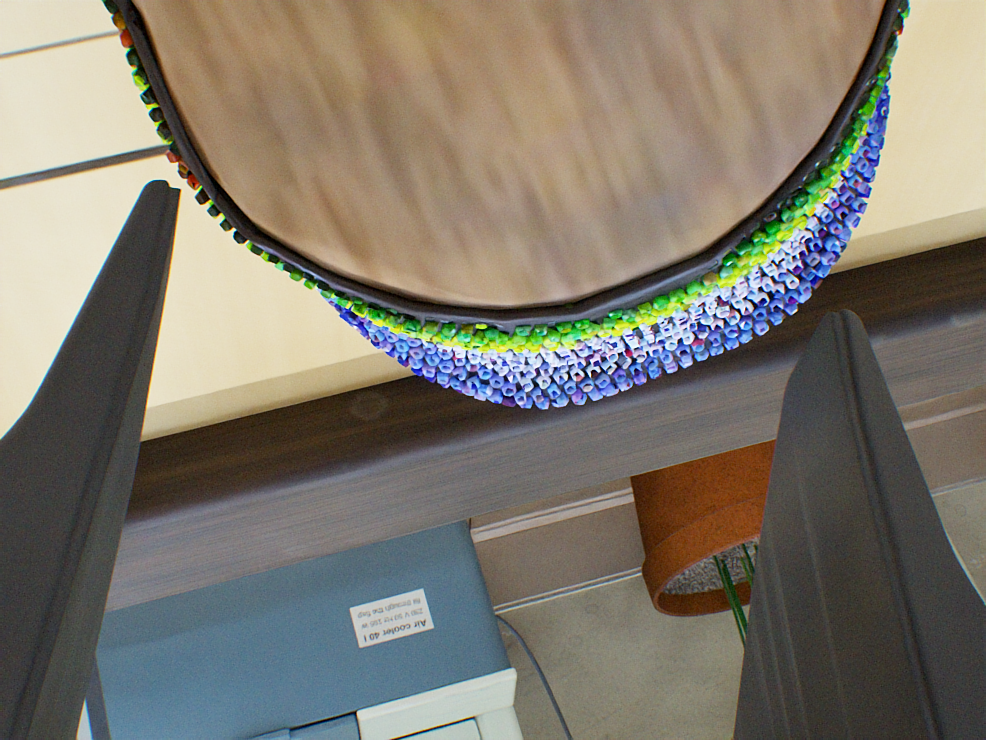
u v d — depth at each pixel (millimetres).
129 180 285
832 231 194
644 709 2188
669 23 168
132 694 1673
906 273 394
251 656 1696
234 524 373
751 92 174
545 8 166
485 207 177
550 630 2238
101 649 1695
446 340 192
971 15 316
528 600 2251
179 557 380
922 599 132
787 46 171
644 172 177
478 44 167
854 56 173
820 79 174
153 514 361
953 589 133
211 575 394
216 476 363
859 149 188
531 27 167
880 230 381
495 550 2281
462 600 1731
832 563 144
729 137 176
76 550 116
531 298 185
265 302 332
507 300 184
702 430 403
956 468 2361
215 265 315
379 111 170
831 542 145
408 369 373
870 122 186
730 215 182
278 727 1661
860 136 187
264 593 1729
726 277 188
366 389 375
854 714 136
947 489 2349
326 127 170
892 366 403
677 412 390
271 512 373
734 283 192
